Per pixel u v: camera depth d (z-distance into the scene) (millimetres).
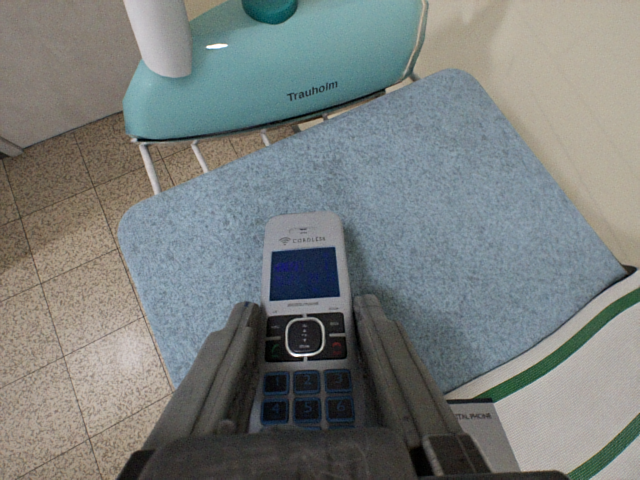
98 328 993
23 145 1129
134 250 194
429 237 206
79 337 983
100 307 1011
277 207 207
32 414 920
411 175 218
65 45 899
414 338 188
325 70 205
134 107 197
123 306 1015
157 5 140
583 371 187
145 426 926
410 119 231
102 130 1184
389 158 221
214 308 187
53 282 1025
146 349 984
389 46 209
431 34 359
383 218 209
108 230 1081
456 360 186
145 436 919
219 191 208
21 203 1092
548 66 260
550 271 204
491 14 283
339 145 222
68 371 956
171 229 199
